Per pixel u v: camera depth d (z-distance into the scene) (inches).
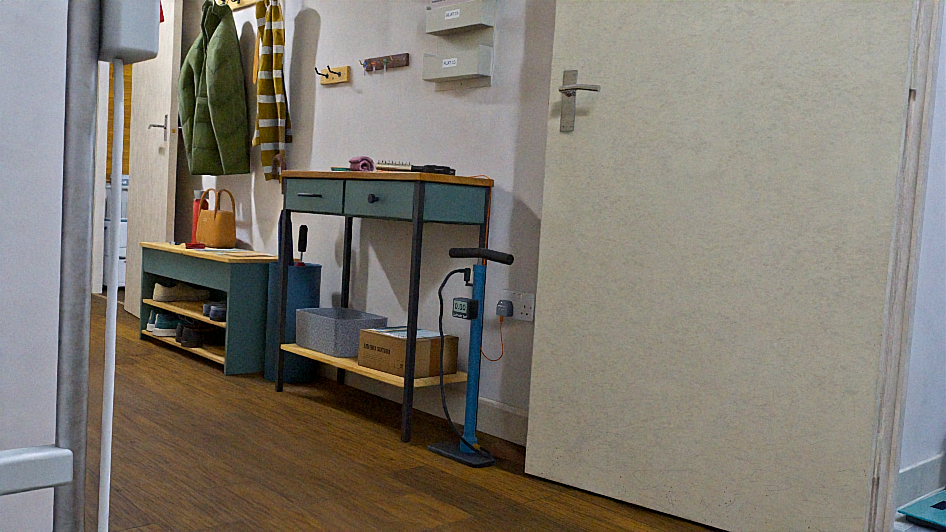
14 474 23.34
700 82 77.04
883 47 67.65
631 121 81.33
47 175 50.43
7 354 49.85
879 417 70.81
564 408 86.44
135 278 184.35
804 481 71.93
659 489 80.13
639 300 81.10
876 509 71.38
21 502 51.10
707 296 76.94
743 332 74.96
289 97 142.83
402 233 119.76
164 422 101.92
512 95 103.51
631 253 81.55
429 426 107.57
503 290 104.12
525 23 101.88
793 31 71.92
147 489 78.79
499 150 105.19
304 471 86.78
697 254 77.46
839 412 70.11
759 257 73.98
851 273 69.38
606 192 83.11
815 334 71.19
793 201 72.13
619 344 82.49
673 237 78.87
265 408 111.63
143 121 180.23
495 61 105.73
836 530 70.40
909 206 70.17
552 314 87.15
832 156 70.14
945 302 91.40
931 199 86.13
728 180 75.58
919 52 68.16
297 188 117.14
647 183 80.41
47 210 50.60
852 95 69.12
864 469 69.00
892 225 67.53
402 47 119.78
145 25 23.92
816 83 70.84
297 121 140.91
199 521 71.88
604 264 83.36
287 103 140.98
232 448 93.14
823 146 70.57
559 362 86.72
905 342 71.33
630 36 81.26
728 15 75.35
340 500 79.00
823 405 70.88
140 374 127.51
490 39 105.95
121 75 24.36
